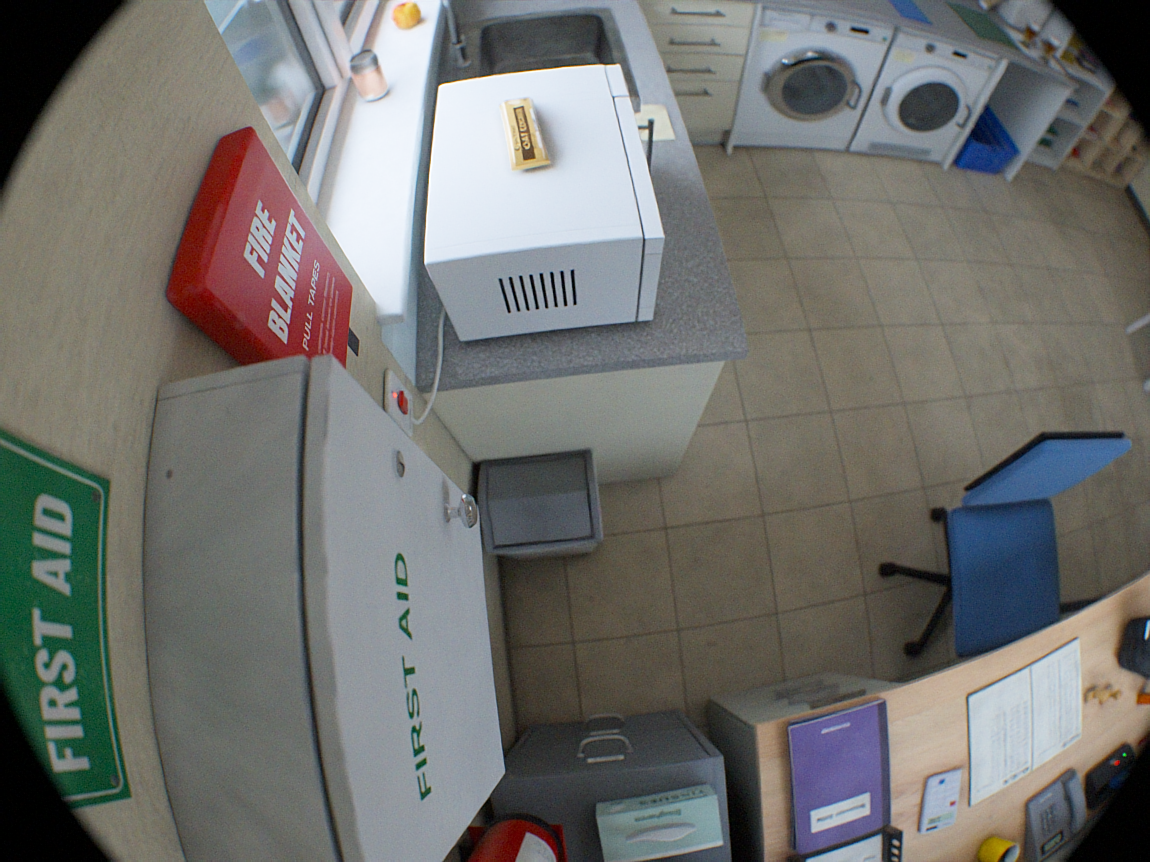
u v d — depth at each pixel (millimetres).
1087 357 2033
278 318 453
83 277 236
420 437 1058
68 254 218
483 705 607
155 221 310
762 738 991
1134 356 2036
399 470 430
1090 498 1820
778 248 2193
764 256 2181
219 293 354
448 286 879
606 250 839
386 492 405
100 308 257
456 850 796
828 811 896
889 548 1815
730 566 1822
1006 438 1922
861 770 920
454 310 949
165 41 265
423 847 321
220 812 237
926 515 1844
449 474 1264
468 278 866
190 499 298
